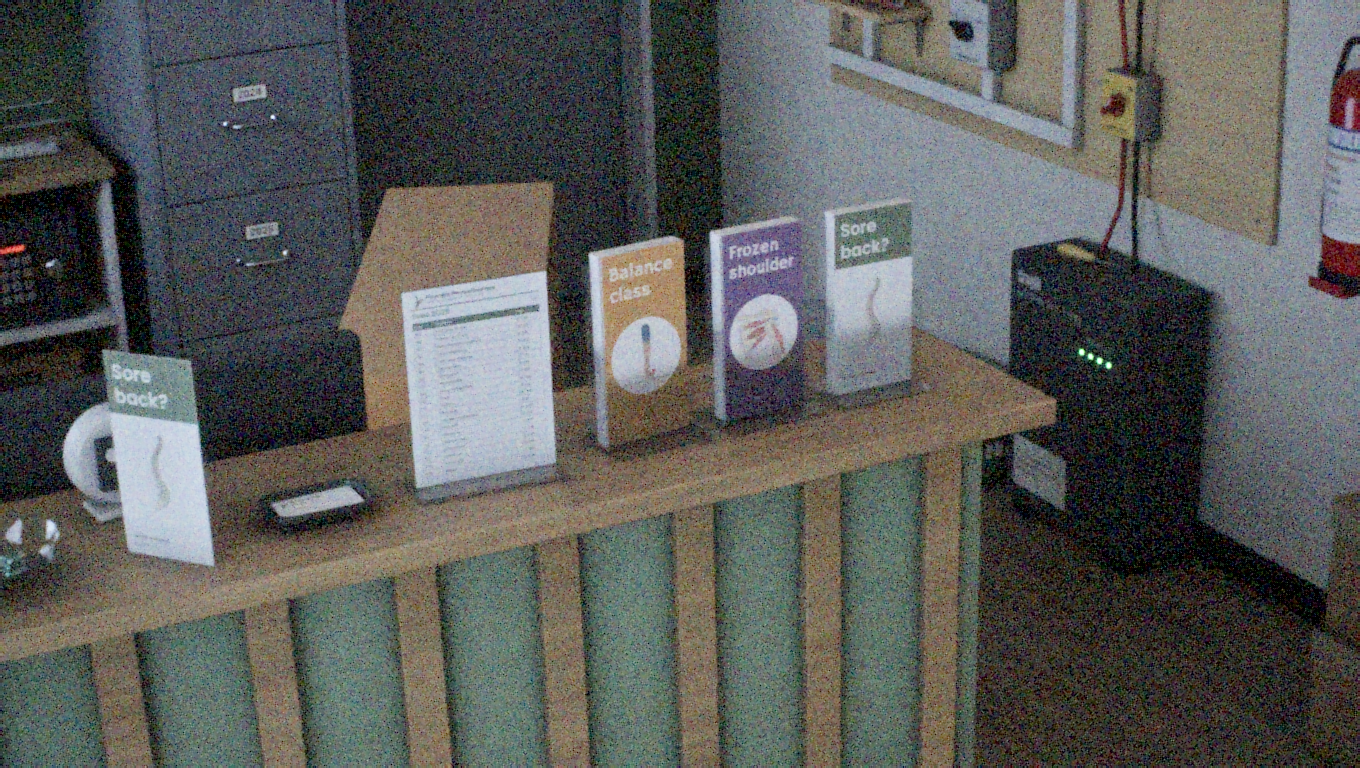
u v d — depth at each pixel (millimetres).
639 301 2317
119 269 5340
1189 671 4071
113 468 2205
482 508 2219
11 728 2150
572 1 5955
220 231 4924
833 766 2616
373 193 5869
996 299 5063
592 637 2426
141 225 5014
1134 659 4126
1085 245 4605
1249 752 3782
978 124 4961
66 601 2041
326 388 2481
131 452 2098
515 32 5909
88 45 5220
